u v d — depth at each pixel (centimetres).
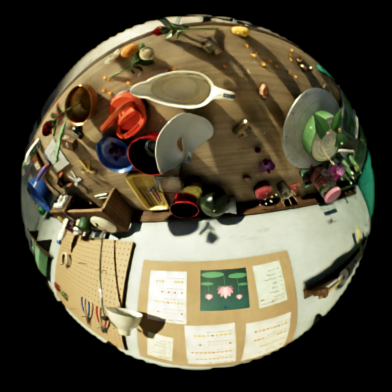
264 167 40.2
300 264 35.4
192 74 18.9
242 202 58.3
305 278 31.0
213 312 30.9
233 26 9.9
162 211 61.9
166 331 26.6
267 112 28.0
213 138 35.0
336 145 21.0
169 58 18.6
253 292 33.1
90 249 50.0
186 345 22.1
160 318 30.3
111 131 31.5
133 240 54.4
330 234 38.1
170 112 29.1
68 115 20.2
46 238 58.2
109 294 34.9
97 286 36.8
